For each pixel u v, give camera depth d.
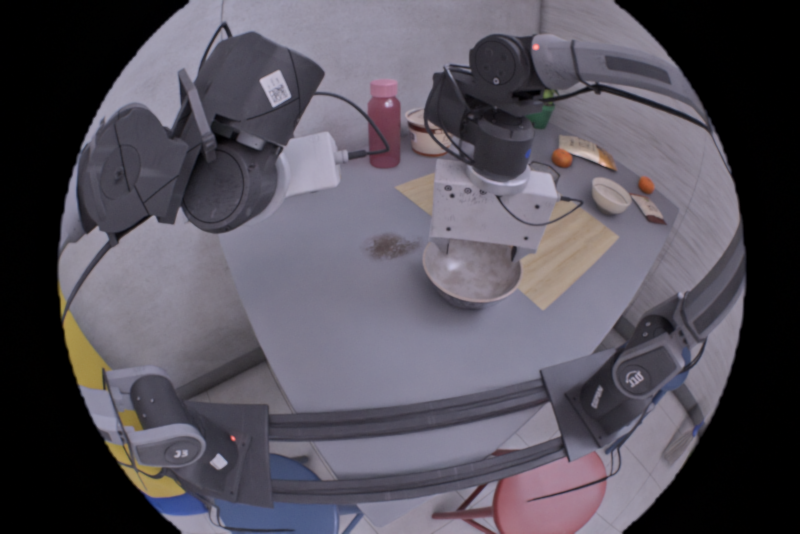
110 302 0.609
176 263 0.727
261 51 0.124
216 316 0.923
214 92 0.119
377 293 0.517
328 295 0.513
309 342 0.453
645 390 0.231
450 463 0.338
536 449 0.317
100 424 0.109
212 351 0.994
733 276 0.121
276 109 0.148
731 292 0.126
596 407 0.312
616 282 0.537
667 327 0.243
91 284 0.527
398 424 0.346
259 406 0.345
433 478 0.301
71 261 0.423
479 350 0.448
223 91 0.123
